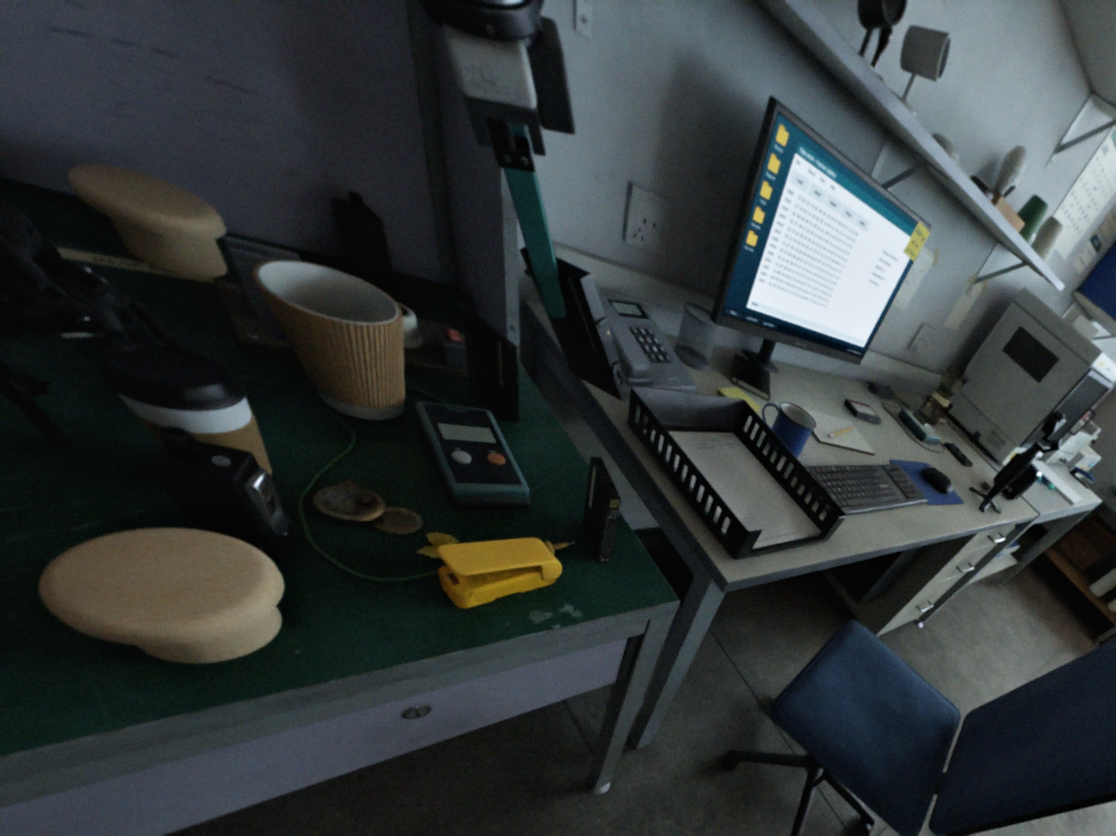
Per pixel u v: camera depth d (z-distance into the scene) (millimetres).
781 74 780
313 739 392
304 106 516
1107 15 878
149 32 438
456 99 532
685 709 1332
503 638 428
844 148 934
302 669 340
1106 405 3383
